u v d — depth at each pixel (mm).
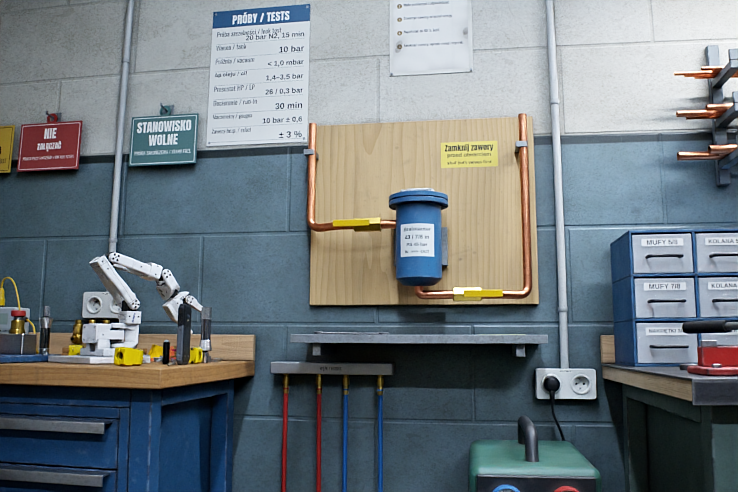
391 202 1633
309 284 1778
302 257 1792
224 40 1923
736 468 952
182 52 1941
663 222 1658
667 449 1346
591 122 1723
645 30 1736
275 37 1898
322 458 1706
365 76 1840
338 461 1698
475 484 1224
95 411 1281
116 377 1234
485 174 1729
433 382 1690
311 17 1892
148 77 1947
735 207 1635
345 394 1678
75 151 1922
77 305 1876
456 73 1800
